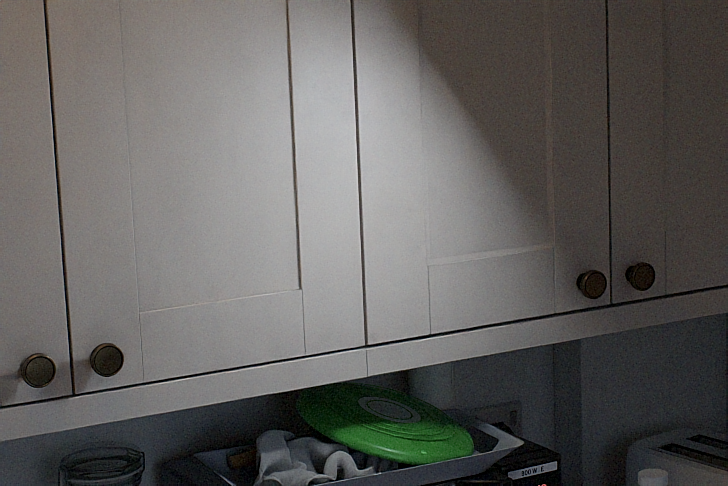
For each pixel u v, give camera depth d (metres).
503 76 2.024
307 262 1.927
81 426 1.824
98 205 1.797
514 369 2.505
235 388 1.907
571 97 2.070
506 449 2.094
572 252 2.104
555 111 2.062
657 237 2.165
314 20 1.888
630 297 2.158
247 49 1.859
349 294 1.960
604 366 2.490
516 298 2.073
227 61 1.849
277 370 1.929
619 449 2.526
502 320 2.068
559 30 2.048
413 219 1.987
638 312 2.169
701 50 2.162
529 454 2.181
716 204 2.210
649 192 2.149
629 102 2.114
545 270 2.088
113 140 1.795
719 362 2.596
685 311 2.206
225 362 1.896
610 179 2.118
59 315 1.794
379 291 1.979
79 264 1.797
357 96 1.929
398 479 2.045
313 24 1.888
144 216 1.829
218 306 1.882
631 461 2.391
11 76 1.732
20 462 2.156
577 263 2.110
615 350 2.495
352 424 2.071
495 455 2.094
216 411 2.279
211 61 1.840
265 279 1.909
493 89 2.019
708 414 2.600
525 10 2.025
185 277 1.862
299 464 2.057
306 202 1.916
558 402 2.535
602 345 2.482
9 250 1.758
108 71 1.782
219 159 1.861
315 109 1.905
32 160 1.756
